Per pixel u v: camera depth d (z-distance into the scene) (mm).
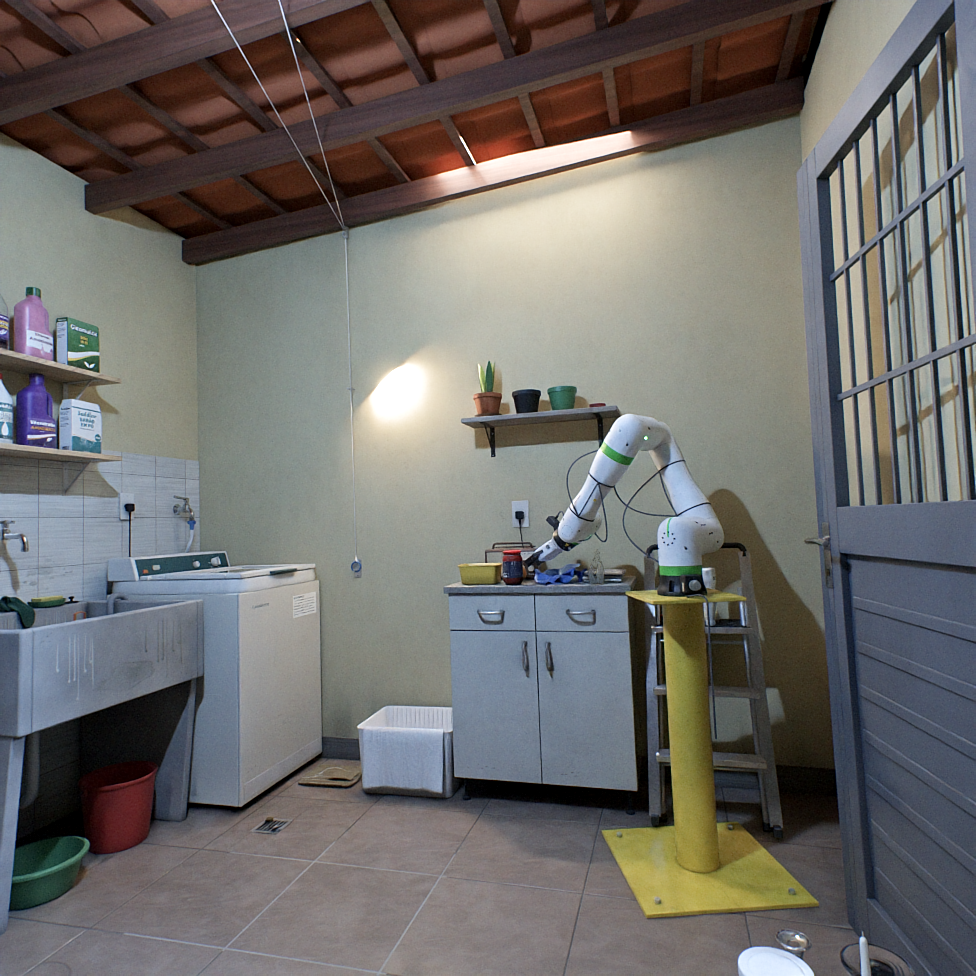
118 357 3017
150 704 2611
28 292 2498
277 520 3335
